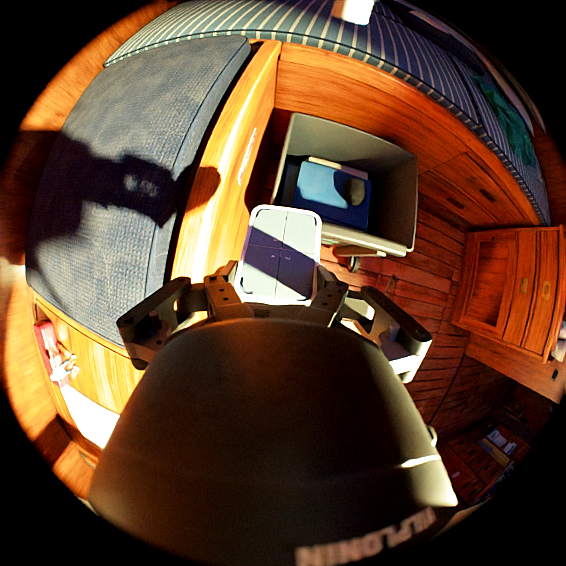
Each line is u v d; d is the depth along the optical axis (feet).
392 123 1.391
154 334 0.252
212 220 0.898
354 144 1.706
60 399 0.856
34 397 0.541
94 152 0.616
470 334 3.138
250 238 0.543
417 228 2.840
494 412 3.683
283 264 0.519
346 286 0.401
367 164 2.030
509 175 1.005
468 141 1.046
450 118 0.933
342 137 1.641
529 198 1.048
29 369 0.617
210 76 0.661
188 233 0.809
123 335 0.218
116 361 0.892
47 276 0.655
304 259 0.529
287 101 1.494
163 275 0.846
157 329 0.262
